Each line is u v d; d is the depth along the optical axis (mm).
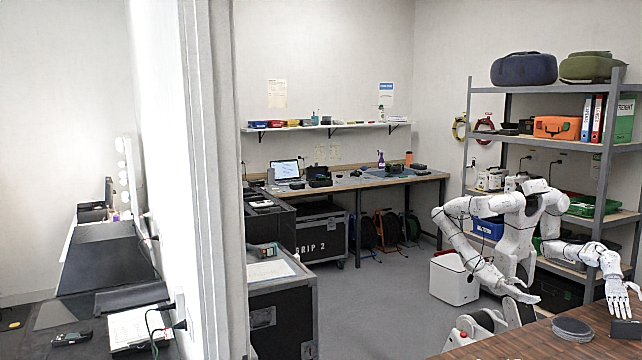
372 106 4837
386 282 3976
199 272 1064
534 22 3517
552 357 1637
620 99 2653
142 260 2376
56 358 1667
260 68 4196
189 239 1243
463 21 4214
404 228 4873
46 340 1793
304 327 2043
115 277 2305
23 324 3309
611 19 2980
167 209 1802
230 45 994
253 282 1957
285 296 1967
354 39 4588
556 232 2238
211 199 1025
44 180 3565
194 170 1015
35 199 3561
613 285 1846
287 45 4275
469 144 4300
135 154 3838
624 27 2910
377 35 4702
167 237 1942
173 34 1131
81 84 3559
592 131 2761
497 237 3538
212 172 1015
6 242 3525
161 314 1887
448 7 4379
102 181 3759
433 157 4814
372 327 3212
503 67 3363
